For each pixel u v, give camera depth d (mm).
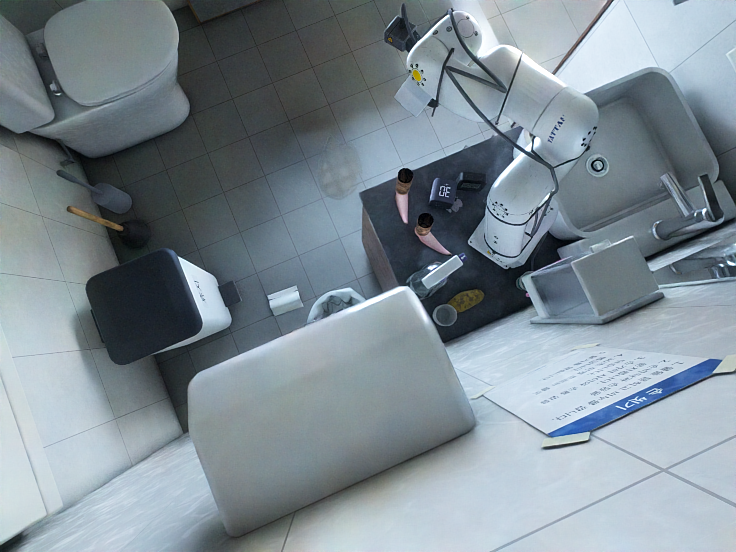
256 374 426
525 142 1026
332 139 1909
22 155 1486
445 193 1066
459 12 635
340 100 1930
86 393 1301
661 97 1082
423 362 411
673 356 371
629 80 1048
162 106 1706
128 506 753
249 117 1915
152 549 464
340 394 407
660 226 981
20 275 1238
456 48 632
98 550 553
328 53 1953
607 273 596
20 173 1434
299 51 1951
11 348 1099
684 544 177
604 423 306
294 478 398
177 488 726
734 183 1046
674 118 1071
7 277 1186
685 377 322
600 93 1049
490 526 246
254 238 1857
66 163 1709
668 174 921
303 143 1906
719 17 927
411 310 432
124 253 1842
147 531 543
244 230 1860
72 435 1178
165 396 1749
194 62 1938
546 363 515
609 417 311
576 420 329
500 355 674
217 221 1863
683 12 996
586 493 239
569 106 578
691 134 1047
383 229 1117
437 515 283
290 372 417
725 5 906
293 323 1821
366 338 422
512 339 759
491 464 322
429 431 405
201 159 1891
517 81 600
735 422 244
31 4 1672
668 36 1054
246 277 1839
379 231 1116
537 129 613
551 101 588
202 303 1480
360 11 1977
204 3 1850
